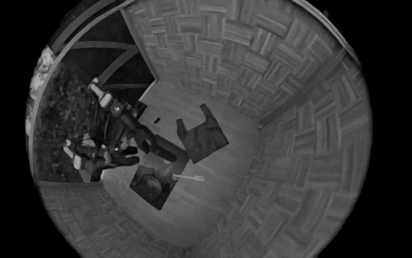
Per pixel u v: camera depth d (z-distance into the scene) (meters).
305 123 0.244
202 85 0.705
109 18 0.258
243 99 0.612
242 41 0.280
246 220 0.287
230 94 0.640
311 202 0.088
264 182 0.359
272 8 0.088
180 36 0.374
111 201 0.520
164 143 0.716
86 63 0.410
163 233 0.485
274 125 0.513
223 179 0.625
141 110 0.776
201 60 0.488
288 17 0.081
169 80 0.849
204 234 0.484
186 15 0.246
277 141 0.417
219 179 0.626
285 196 0.196
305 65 0.182
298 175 0.191
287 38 0.154
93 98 1.026
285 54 0.215
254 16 0.156
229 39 0.300
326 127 0.130
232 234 0.280
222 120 0.752
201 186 0.617
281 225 0.126
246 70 0.406
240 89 0.548
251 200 0.363
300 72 0.223
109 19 0.268
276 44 0.206
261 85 0.430
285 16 0.085
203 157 0.675
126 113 0.345
